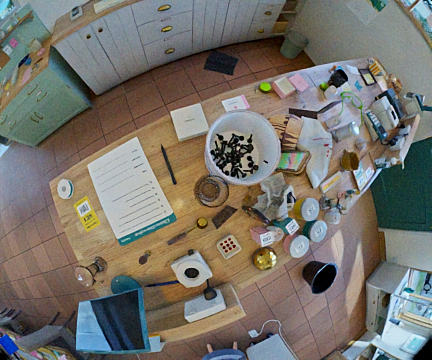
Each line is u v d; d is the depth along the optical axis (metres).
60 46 0.686
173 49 1.363
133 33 0.985
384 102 0.574
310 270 1.259
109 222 0.481
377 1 0.473
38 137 1.198
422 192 0.804
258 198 0.537
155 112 1.510
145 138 0.539
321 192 0.566
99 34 0.820
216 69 1.639
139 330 0.237
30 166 1.281
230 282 0.487
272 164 0.429
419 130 0.733
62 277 1.130
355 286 1.390
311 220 0.492
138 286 0.450
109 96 1.496
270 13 1.258
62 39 0.639
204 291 0.401
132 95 1.517
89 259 0.451
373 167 0.612
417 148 0.807
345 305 1.332
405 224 1.062
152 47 1.228
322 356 1.122
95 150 1.401
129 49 1.117
